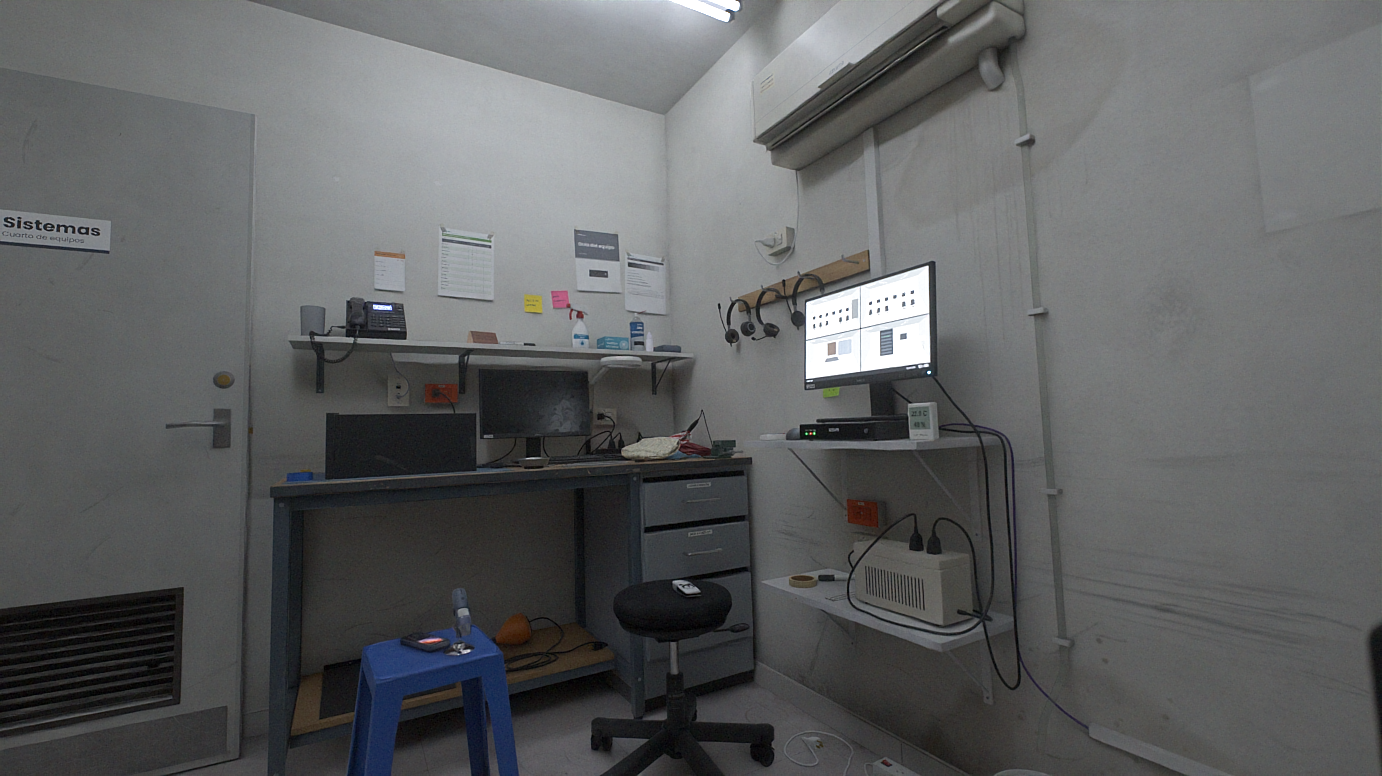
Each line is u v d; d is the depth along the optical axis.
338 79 2.206
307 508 1.537
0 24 1.762
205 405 1.806
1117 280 1.189
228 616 1.791
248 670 1.932
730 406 2.389
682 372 2.736
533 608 2.408
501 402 2.261
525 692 2.184
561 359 2.553
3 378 1.606
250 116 1.922
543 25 2.253
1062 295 1.281
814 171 1.971
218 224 1.858
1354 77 0.911
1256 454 1.004
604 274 2.687
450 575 2.261
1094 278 1.226
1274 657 0.982
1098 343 1.218
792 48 1.764
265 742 1.878
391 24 2.222
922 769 1.566
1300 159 0.962
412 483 1.634
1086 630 1.232
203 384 1.808
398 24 2.223
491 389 2.249
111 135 1.754
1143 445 1.147
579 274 2.626
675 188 2.815
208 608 1.770
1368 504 0.894
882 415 1.521
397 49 2.319
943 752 1.522
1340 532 0.918
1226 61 1.045
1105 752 1.198
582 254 2.641
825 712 1.885
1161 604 1.119
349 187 2.195
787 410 2.079
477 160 2.441
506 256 2.469
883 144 1.717
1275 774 0.979
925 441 1.241
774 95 1.836
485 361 2.391
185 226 1.819
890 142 1.695
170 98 1.951
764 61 2.218
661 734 1.605
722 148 2.462
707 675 2.087
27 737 1.572
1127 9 1.179
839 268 1.843
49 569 1.618
